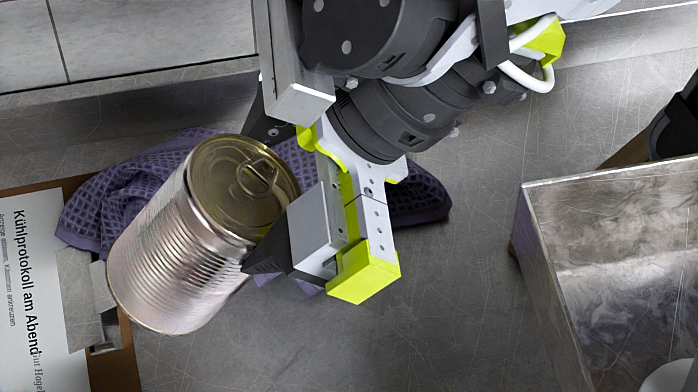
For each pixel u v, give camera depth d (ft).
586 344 2.061
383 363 3.160
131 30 3.326
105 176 3.319
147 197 3.255
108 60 3.399
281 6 2.045
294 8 2.054
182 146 3.425
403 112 2.140
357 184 2.184
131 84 3.391
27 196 3.420
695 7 3.568
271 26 2.055
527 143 3.529
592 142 3.530
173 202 2.379
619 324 2.080
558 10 1.983
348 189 2.198
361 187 2.178
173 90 3.420
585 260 2.147
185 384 3.129
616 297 2.108
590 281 2.125
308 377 3.139
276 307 3.247
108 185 3.312
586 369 1.876
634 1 3.551
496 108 3.596
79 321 3.195
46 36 3.283
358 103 2.148
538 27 2.027
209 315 2.577
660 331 2.073
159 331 2.569
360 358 3.167
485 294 3.267
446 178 3.465
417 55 1.943
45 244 3.337
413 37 1.895
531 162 3.493
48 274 3.287
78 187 3.438
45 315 3.221
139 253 2.475
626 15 3.537
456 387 3.124
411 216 3.384
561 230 2.180
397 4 1.864
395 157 2.241
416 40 1.902
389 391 3.118
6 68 3.348
